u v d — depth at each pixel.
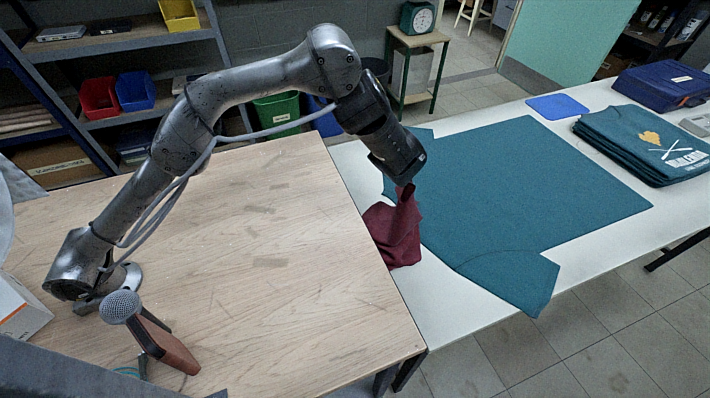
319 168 0.835
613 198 0.852
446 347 1.333
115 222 0.449
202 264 0.639
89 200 0.762
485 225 0.793
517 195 0.863
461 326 0.627
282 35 2.051
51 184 1.859
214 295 0.593
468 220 0.804
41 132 1.593
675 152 0.917
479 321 0.633
